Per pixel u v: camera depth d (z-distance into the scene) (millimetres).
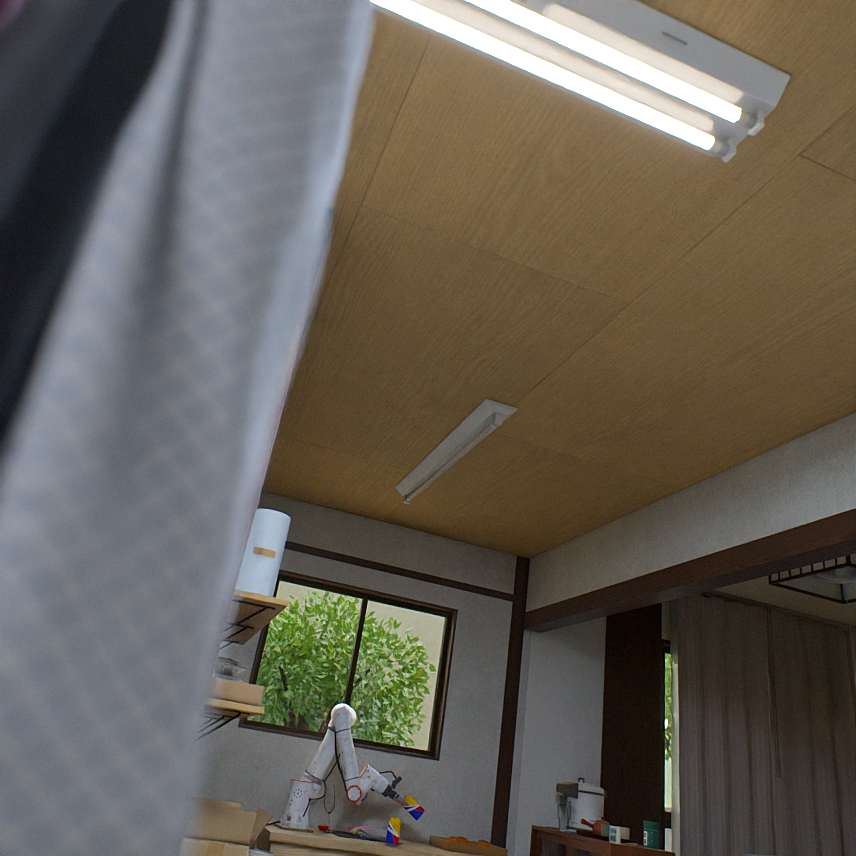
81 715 170
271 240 224
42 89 249
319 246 267
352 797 3679
